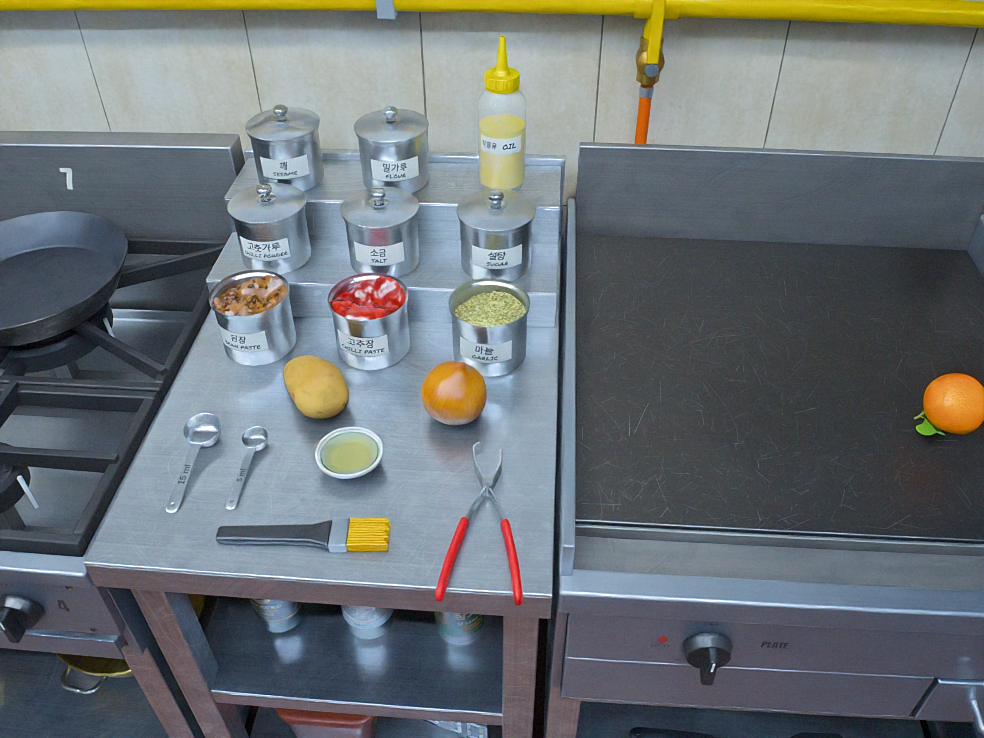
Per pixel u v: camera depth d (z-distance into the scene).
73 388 1.030
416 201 1.069
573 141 1.269
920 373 1.022
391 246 1.051
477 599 0.809
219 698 1.064
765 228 1.232
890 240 1.227
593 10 1.083
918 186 1.167
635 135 1.206
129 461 0.960
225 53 1.222
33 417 1.259
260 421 0.973
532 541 0.842
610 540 0.864
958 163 1.139
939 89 1.169
